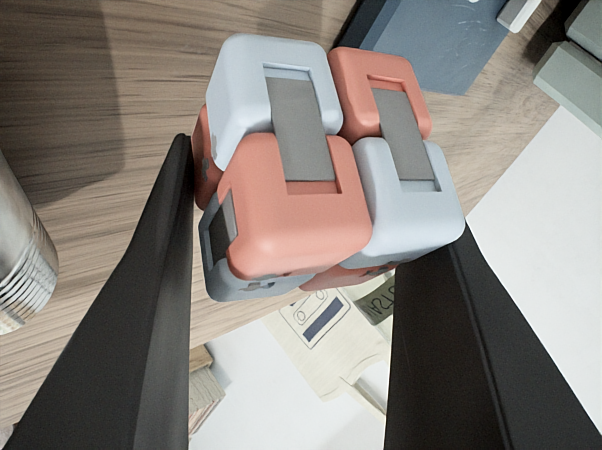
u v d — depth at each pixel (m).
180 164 0.079
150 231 0.069
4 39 0.074
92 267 0.149
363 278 0.093
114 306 0.061
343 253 0.064
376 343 0.769
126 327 0.060
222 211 0.073
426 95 0.223
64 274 0.141
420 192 0.069
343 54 0.075
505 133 0.406
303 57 0.070
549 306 0.577
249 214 0.059
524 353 0.064
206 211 0.082
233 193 0.065
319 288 0.094
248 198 0.059
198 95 0.123
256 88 0.064
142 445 0.056
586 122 0.247
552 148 0.540
